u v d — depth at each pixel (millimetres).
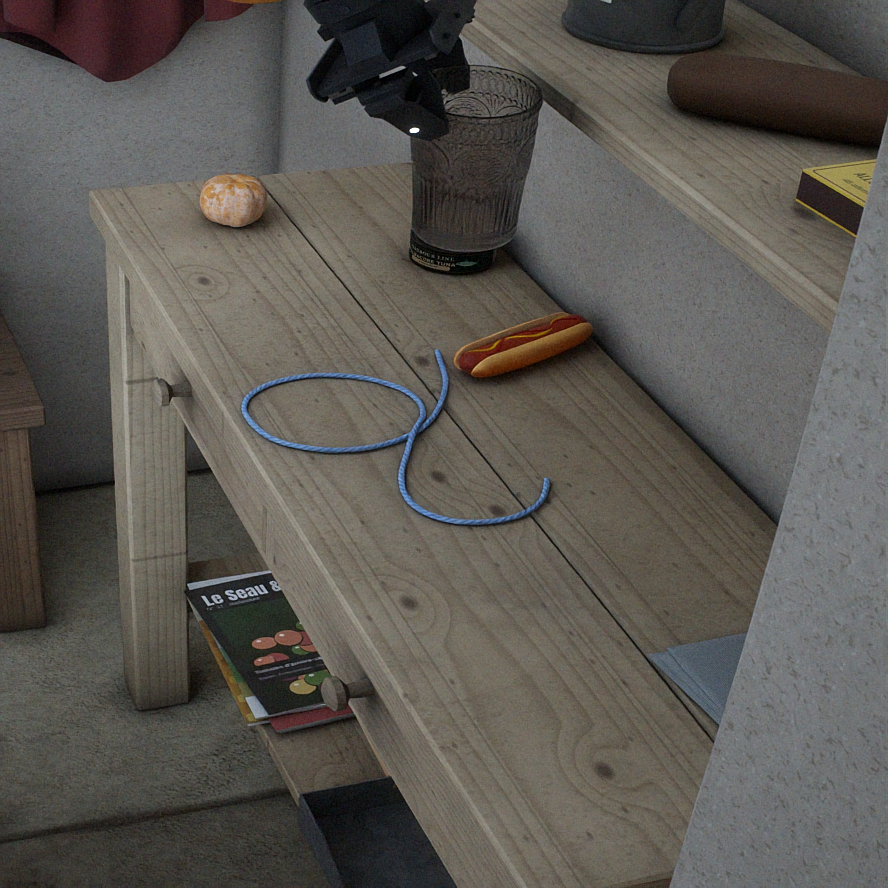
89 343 2678
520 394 1622
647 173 1090
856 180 1021
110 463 2845
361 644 1322
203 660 2490
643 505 1481
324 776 1991
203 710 2401
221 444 1683
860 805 550
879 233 484
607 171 1640
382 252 1849
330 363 1648
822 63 1254
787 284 970
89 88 2400
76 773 2279
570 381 1647
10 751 2305
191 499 2824
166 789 2266
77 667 2458
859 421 512
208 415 1709
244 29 2419
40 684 2422
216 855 2172
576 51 1239
